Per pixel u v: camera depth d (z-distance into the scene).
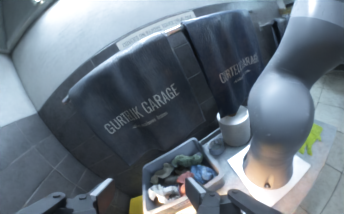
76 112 0.437
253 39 0.374
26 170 0.164
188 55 0.503
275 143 0.137
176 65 0.335
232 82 0.419
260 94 0.172
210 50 0.349
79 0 0.267
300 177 0.165
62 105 0.401
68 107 0.416
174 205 0.268
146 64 0.308
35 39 0.241
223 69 0.381
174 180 0.454
